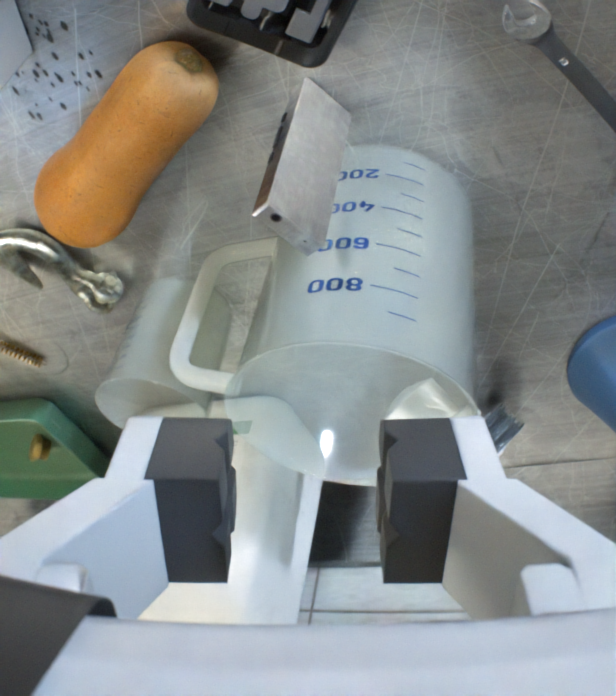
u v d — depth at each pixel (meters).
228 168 0.393
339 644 0.055
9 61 0.324
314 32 0.286
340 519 0.630
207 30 0.323
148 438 0.097
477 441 0.095
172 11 0.317
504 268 0.414
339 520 0.630
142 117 0.314
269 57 0.331
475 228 0.394
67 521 0.080
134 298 0.501
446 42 0.306
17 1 0.319
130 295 0.499
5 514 0.817
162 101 0.307
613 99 0.302
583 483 0.550
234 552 0.483
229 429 0.101
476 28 0.296
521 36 0.287
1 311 0.543
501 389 0.508
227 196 0.410
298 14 0.279
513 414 0.530
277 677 0.051
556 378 0.486
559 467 0.569
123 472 0.090
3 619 0.054
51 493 0.760
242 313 0.493
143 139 0.323
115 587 0.086
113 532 0.084
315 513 0.580
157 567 0.093
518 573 0.080
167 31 0.327
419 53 0.314
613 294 0.411
